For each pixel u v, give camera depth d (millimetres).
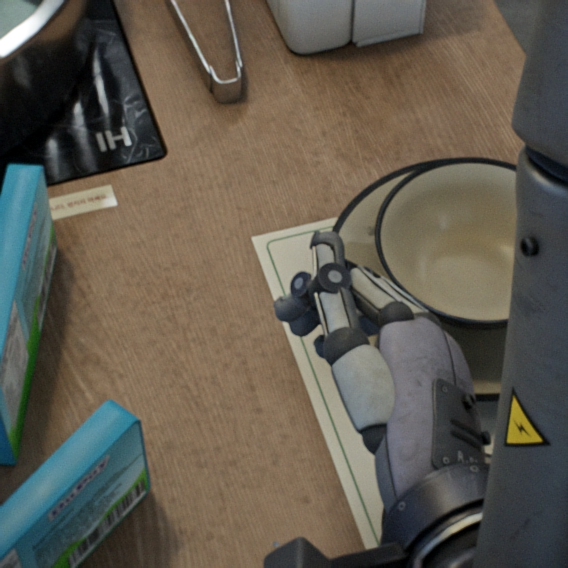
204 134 926
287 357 828
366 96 949
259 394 813
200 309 846
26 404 800
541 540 448
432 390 576
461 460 567
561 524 443
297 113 939
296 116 937
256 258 869
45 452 787
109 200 893
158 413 804
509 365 448
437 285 837
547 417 434
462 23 992
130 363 823
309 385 817
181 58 966
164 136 925
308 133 929
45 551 703
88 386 813
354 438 797
